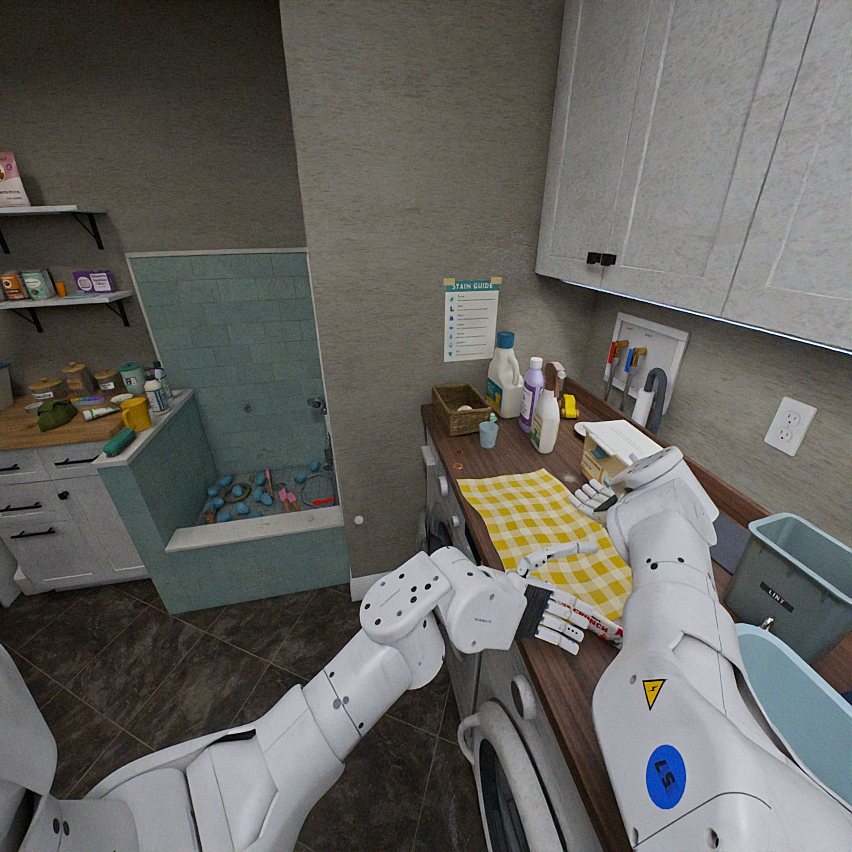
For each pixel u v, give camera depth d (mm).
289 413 2121
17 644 1532
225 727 1304
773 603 560
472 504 898
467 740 1232
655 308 1129
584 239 984
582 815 475
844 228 451
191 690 1410
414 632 367
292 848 292
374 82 964
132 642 1572
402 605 375
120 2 1271
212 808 276
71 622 1640
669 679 221
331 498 1994
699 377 999
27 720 144
